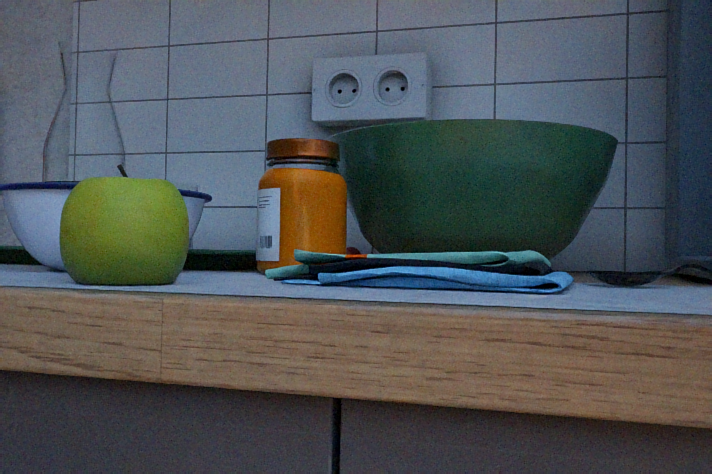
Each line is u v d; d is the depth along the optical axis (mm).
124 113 1003
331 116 875
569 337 257
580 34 830
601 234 818
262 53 945
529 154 568
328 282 391
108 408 335
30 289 330
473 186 576
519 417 281
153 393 328
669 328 247
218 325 297
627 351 251
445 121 565
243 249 945
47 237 492
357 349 279
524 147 566
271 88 940
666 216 737
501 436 283
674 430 265
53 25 1051
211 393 320
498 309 269
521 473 281
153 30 993
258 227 555
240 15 956
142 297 308
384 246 656
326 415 304
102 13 1018
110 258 350
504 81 854
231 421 317
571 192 600
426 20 883
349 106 869
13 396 350
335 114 873
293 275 446
